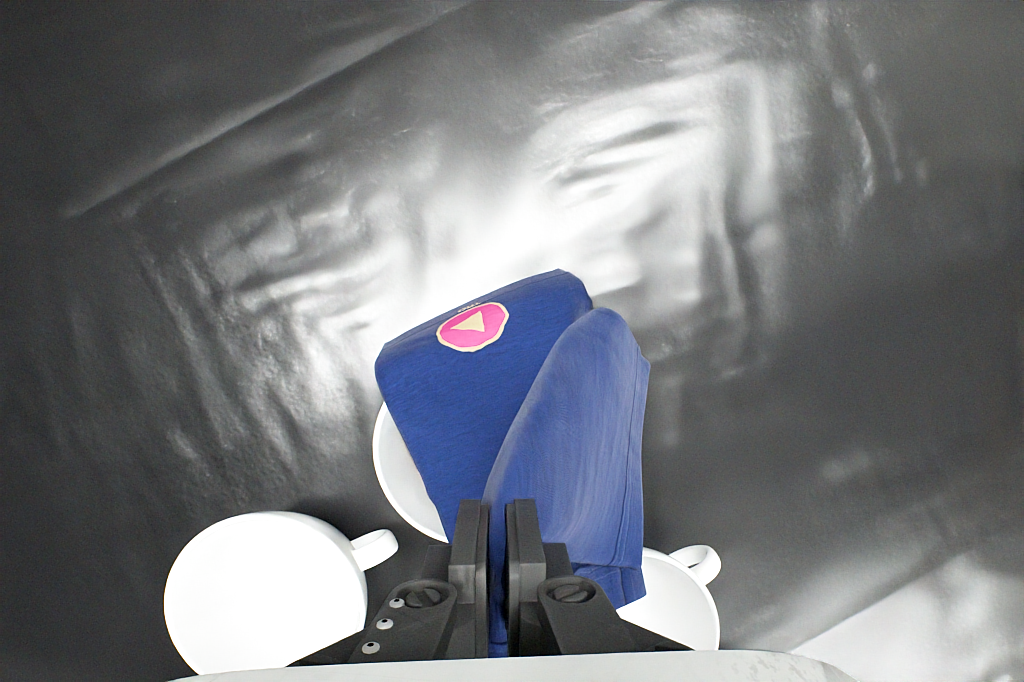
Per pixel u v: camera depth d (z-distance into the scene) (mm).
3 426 309
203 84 297
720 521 351
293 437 323
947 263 343
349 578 324
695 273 331
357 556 284
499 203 317
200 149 300
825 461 352
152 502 321
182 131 298
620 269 327
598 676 67
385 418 269
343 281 315
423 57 304
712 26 314
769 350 340
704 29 314
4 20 284
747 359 340
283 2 295
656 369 336
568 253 323
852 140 329
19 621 322
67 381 309
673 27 313
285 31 297
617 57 312
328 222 310
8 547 317
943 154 334
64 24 287
